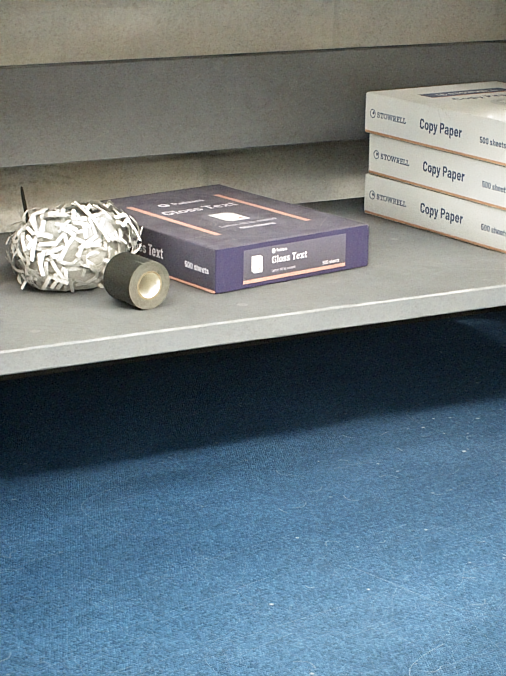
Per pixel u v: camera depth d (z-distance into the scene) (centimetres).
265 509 184.6
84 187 225.1
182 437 206.0
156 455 199.9
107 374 229.2
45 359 164.0
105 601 162.0
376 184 219.6
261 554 173.1
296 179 240.3
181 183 231.8
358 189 245.6
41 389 222.7
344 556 173.0
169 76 215.6
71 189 224.3
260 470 195.8
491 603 162.9
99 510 183.6
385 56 230.0
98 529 178.6
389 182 217.4
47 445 202.6
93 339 166.0
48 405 216.6
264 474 194.6
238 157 235.0
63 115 210.1
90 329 168.9
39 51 217.4
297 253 188.0
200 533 178.0
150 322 171.6
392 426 211.0
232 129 221.8
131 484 191.0
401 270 193.6
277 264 186.5
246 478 193.3
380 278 190.0
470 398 221.9
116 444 203.3
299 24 234.2
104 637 154.8
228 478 193.2
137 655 151.6
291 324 176.3
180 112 217.6
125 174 227.5
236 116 221.6
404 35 242.7
